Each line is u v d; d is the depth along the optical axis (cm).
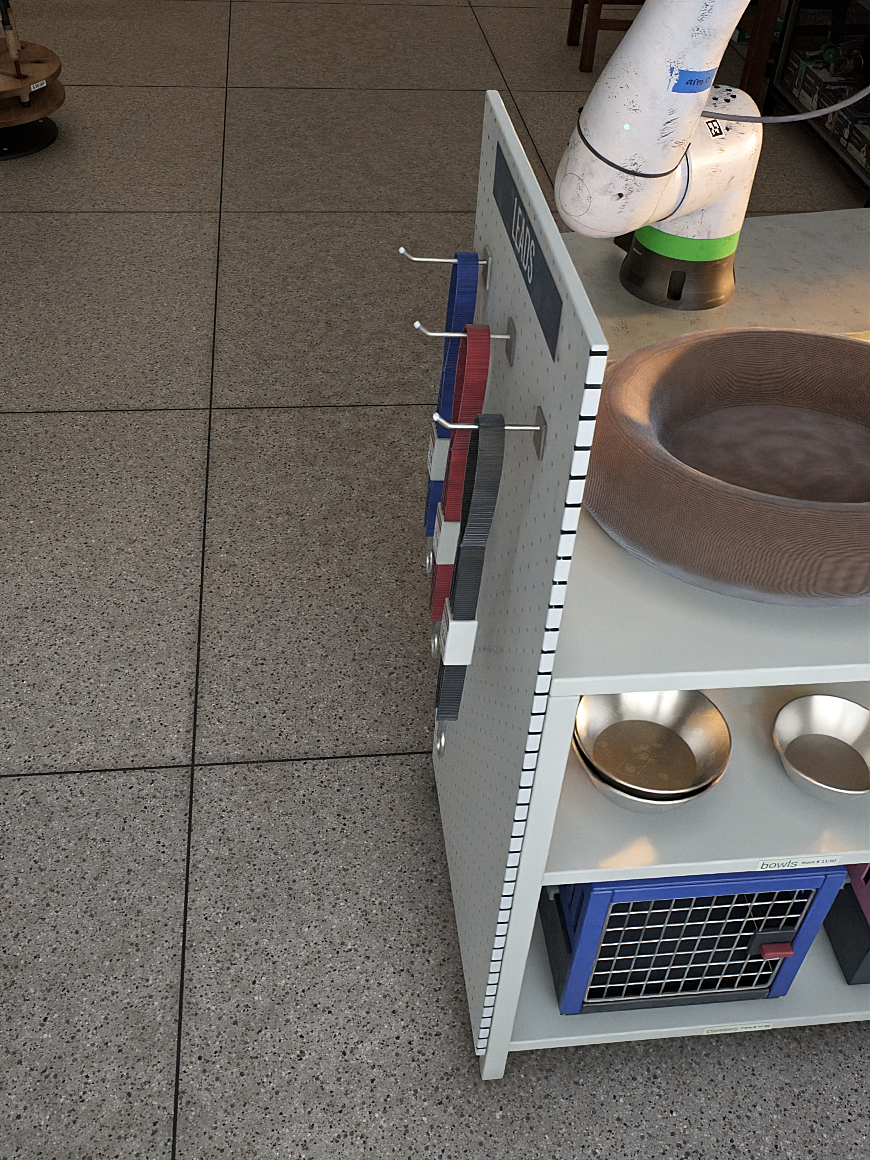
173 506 228.7
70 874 165.4
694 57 117.2
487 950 128.8
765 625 103.2
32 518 223.7
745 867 120.0
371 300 294.6
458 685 108.1
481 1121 142.4
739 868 120.0
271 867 168.0
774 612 104.6
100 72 406.4
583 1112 143.9
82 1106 141.3
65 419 248.8
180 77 406.8
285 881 166.4
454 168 359.7
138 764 180.7
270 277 301.0
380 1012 152.3
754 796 125.4
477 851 133.5
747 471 112.4
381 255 313.4
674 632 102.0
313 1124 141.1
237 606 208.4
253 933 159.9
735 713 134.3
